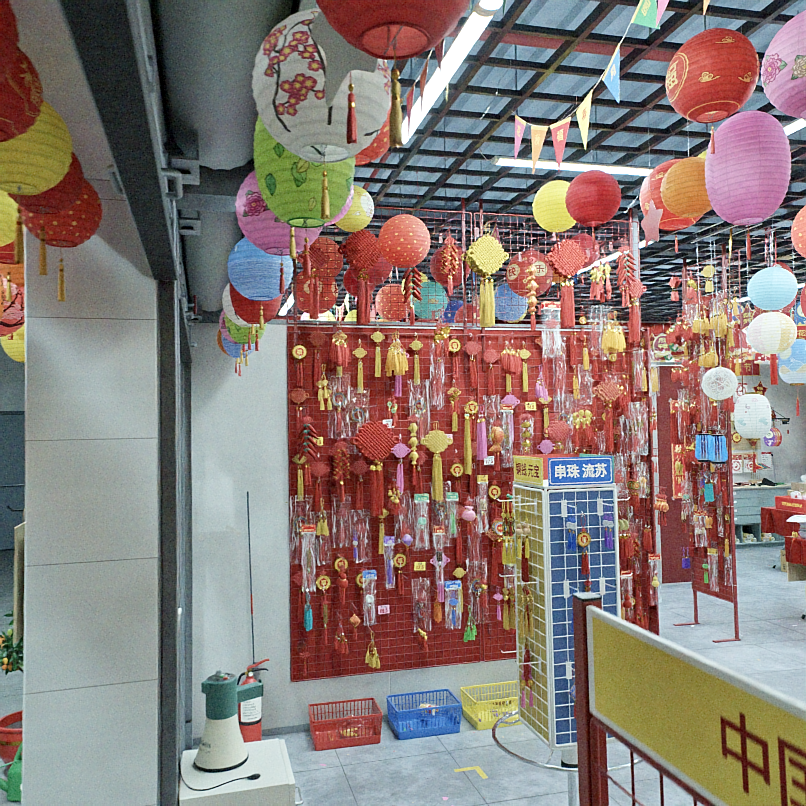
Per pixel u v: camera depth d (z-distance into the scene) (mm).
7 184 1345
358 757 4165
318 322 4642
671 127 3892
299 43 1042
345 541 4635
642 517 5172
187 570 4356
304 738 4430
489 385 4870
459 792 3756
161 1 1332
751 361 11597
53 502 1839
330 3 702
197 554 4412
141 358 1902
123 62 786
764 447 11605
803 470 11771
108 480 1872
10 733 4057
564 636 2820
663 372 8454
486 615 4855
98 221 1693
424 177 7692
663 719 703
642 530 5168
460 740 4361
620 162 4359
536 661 2914
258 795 1944
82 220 1640
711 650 5999
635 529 5155
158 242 1531
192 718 4283
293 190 1277
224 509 4460
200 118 1701
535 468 2899
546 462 3156
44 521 1832
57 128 1277
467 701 4806
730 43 2527
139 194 1220
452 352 4859
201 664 4397
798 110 2205
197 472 4428
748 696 594
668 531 8398
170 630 1955
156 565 1895
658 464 8396
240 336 3172
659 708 709
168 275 1859
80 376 1864
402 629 4687
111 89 847
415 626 4731
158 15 1427
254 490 4508
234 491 4478
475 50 5024
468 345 4843
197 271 3403
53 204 1470
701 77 2552
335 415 4646
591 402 5104
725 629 6592
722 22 4838
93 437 1867
